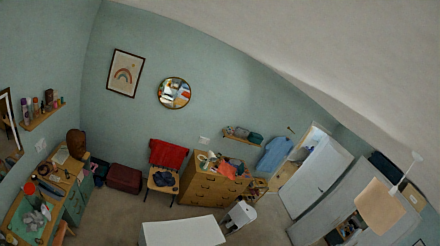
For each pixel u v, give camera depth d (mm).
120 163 1998
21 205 328
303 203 2637
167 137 1946
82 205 1071
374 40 151
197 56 1543
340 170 2172
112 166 1831
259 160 2532
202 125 1965
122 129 1750
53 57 695
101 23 1098
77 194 962
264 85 1866
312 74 740
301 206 2648
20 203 329
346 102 743
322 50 371
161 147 1903
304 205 2589
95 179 1538
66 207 718
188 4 588
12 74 303
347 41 229
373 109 449
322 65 496
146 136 1874
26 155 537
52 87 810
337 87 617
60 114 1045
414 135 232
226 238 1852
